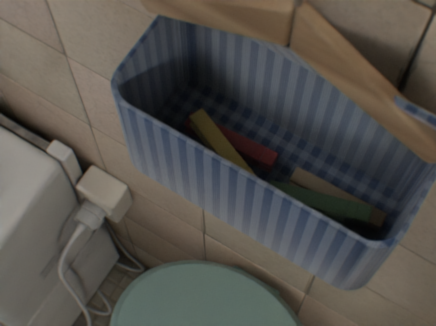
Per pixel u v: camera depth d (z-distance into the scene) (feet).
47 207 3.134
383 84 1.201
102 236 4.004
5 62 2.768
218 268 3.078
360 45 1.445
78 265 3.890
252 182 1.420
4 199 2.978
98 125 2.773
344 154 1.767
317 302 3.098
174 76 1.814
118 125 2.644
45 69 2.585
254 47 1.585
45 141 3.203
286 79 1.623
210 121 1.745
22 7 2.239
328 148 1.788
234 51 1.648
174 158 1.560
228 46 1.645
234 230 2.913
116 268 4.522
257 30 1.243
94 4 1.946
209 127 1.739
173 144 1.491
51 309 3.862
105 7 1.925
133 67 1.551
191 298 2.996
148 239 3.885
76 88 2.577
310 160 1.810
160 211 3.292
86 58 2.287
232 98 1.852
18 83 2.898
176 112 1.855
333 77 1.233
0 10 2.360
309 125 1.743
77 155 3.293
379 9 1.325
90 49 2.211
